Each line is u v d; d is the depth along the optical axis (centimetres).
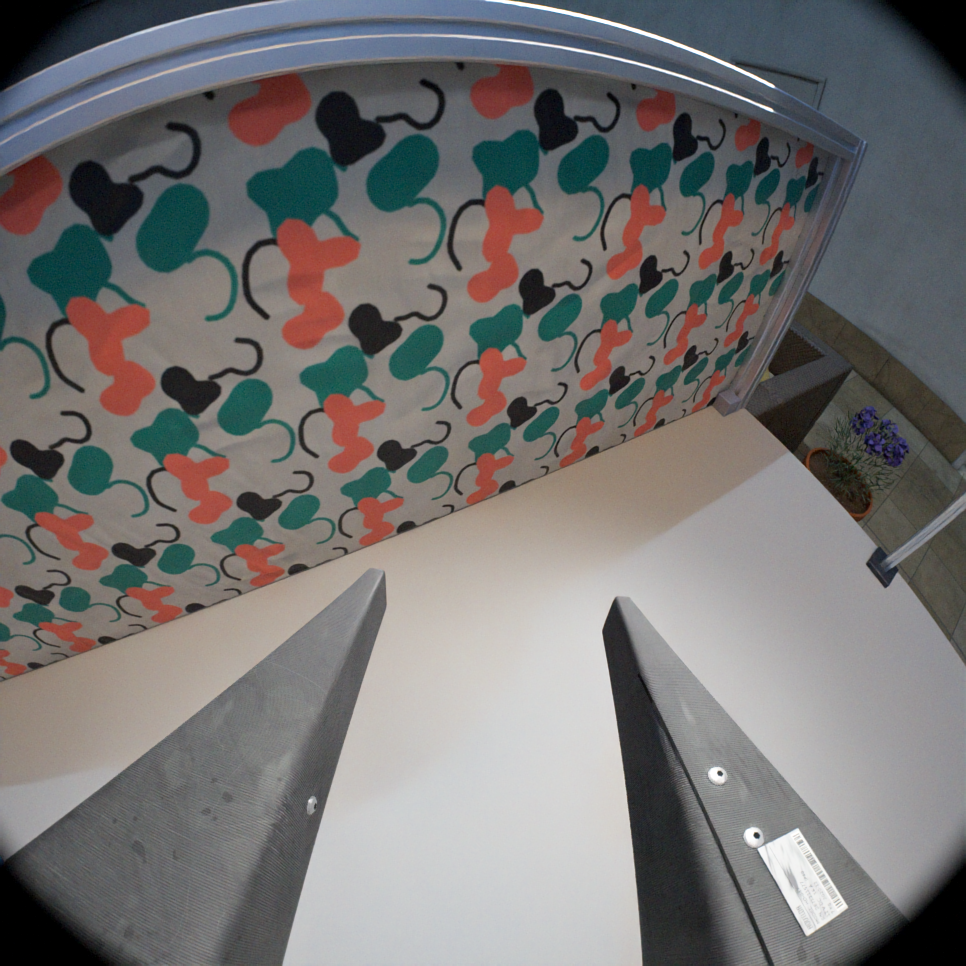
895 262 196.1
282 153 20.1
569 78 23.3
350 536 52.8
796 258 52.7
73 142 12.5
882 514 170.0
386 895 29.3
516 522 59.7
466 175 26.9
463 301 35.5
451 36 16.1
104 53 8.8
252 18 11.3
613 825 34.6
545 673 46.2
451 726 42.0
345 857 31.6
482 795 37.1
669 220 38.3
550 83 23.2
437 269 32.0
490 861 32.4
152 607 43.0
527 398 49.6
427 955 25.1
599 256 38.3
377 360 35.9
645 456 68.6
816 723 39.6
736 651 47.1
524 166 28.0
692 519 60.6
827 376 132.6
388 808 35.6
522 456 58.3
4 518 24.0
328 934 25.6
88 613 37.5
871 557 54.4
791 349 160.5
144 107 12.1
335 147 21.4
